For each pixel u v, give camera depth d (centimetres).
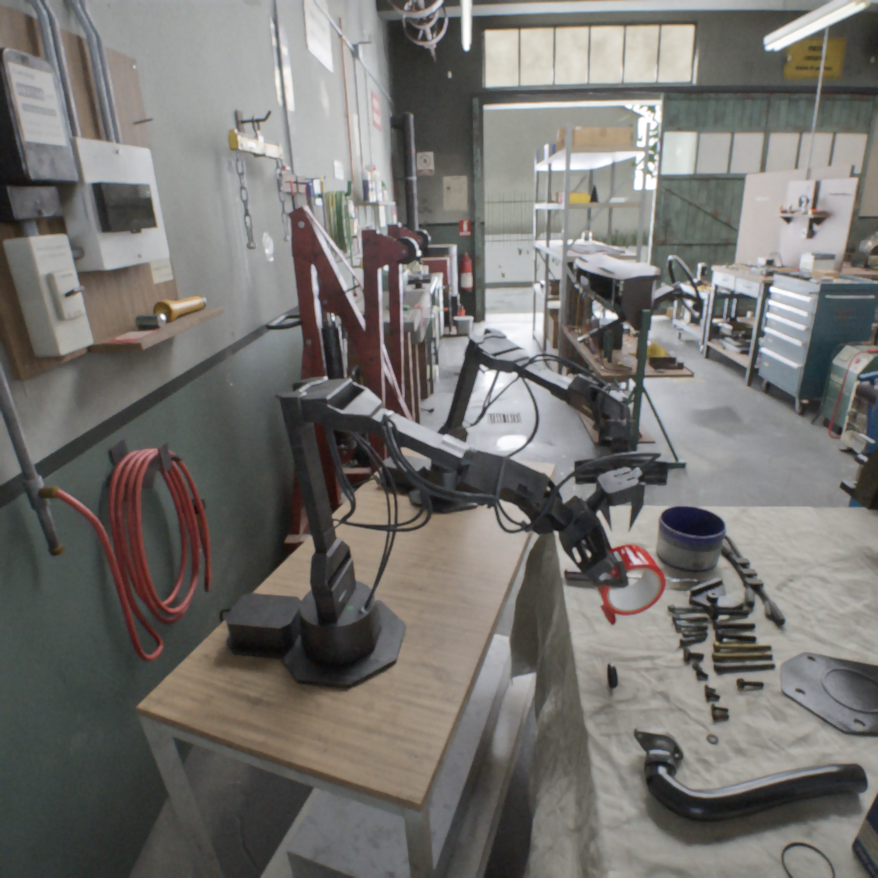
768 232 536.4
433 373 472.6
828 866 58.4
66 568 115.2
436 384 500.1
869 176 667.2
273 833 140.6
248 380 216.2
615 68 647.1
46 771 106.4
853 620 94.3
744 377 488.8
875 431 125.5
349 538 125.1
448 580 109.8
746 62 627.8
